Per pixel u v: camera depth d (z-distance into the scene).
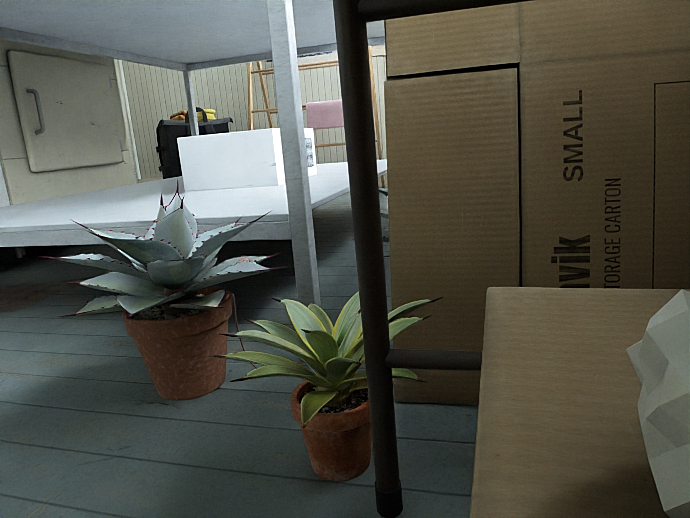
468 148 0.567
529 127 0.548
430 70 0.571
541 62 0.537
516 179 0.558
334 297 1.065
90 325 1.010
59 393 0.719
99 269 1.525
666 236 0.524
